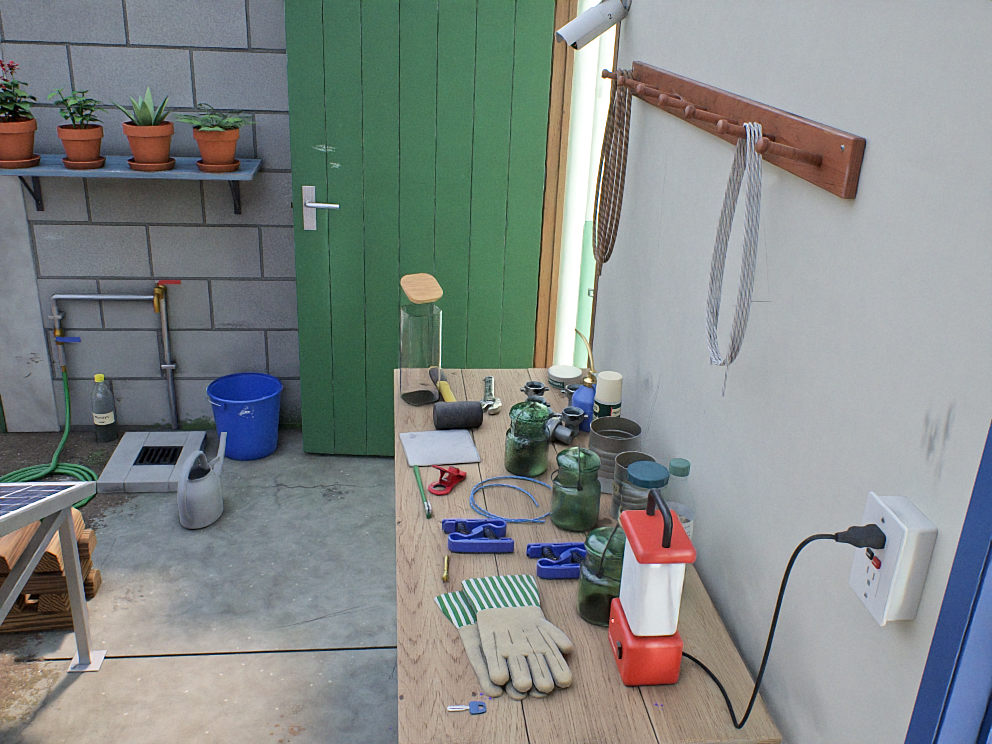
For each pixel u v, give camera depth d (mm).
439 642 1370
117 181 3395
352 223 3278
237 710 2376
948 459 910
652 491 1273
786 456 1283
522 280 3339
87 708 2361
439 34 3030
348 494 3385
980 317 860
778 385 1308
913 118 970
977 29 864
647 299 1973
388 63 3069
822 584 1177
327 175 3218
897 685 1003
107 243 3478
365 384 3514
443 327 3416
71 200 3404
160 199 3436
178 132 3353
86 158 3106
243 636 2641
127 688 2432
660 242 1877
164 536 3086
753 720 1250
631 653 1275
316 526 3180
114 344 3630
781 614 1300
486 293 3361
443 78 3082
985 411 854
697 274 1652
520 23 3010
